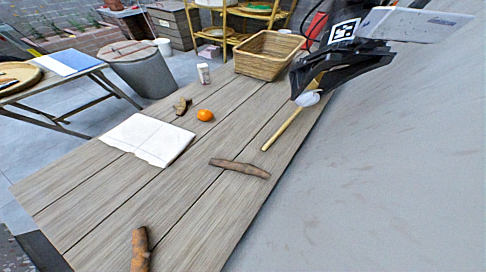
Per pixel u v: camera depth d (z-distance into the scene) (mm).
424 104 163
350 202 151
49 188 332
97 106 1549
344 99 442
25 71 898
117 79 1857
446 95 148
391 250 96
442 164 107
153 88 1457
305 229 178
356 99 356
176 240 278
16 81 819
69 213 303
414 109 171
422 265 81
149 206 314
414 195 108
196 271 253
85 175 352
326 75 254
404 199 112
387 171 141
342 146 248
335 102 508
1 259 285
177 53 2320
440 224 86
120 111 1510
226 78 617
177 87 1739
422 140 134
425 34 125
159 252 267
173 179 350
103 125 1392
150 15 2011
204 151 399
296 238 180
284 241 195
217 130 444
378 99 262
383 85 286
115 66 1162
